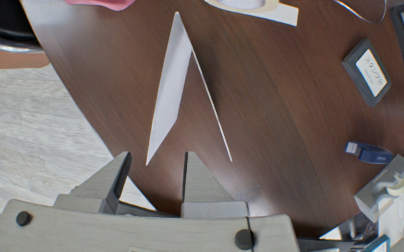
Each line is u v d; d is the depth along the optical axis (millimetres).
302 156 293
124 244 50
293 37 245
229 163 298
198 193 88
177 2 236
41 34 245
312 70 257
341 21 233
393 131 277
